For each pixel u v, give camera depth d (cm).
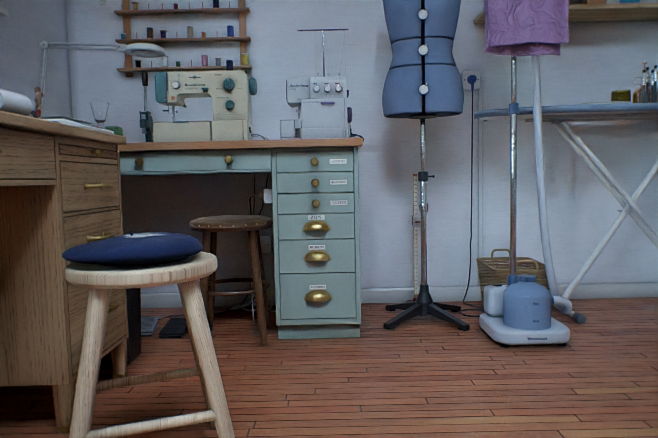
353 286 196.9
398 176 252.3
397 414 135.2
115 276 93.5
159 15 246.7
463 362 171.9
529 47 189.7
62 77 241.2
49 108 229.2
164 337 205.0
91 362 94.7
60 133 123.1
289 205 194.6
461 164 251.9
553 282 209.0
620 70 248.7
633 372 160.0
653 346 183.4
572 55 248.2
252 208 253.4
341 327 200.7
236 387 155.3
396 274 255.8
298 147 192.8
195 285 102.3
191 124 203.4
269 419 134.0
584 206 253.5
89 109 249.8
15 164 108.2
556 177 252.4
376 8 246.5
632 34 247.5
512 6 186.4
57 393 128.9
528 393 146.4
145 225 253.9
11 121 103.8
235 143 189.6
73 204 132.5
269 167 193.0
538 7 186.3
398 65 211.5
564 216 253.8
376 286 256.3
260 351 187.3
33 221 125.4
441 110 207.6
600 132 250.9
